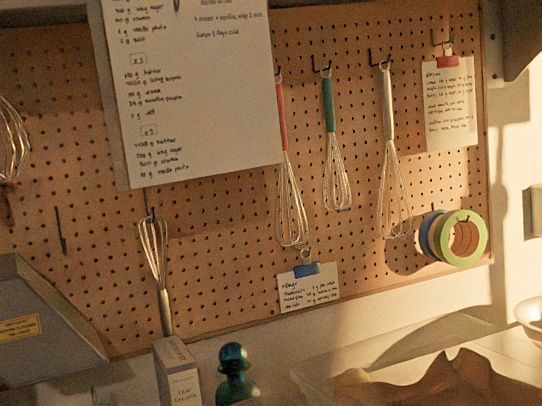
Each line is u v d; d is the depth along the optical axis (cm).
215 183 119.1
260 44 86.6
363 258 133.5
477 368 115.2
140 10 80.1
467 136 133.8
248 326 125.2
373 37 127.6
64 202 109.4
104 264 113.3
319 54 123.7
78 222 110.7
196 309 121.0
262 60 87.0
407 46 130.8
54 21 107.4
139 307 116.8
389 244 135.5
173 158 84.1
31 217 107.7
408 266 138.1
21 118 105.1
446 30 133.9
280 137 89.5
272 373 131.8
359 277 133.8
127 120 81.3
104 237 112.7
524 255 153.5
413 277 139.0
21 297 80.3
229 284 122.9
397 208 135.1
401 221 132.4
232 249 122.2
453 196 140.2
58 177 108.5
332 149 127.5
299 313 129.1
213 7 83.5
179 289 119.2
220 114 85.8
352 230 131.6
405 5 129.4
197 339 121.5
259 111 87.8
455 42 135.1
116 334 115.8
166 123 83.2
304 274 123.2
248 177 121.5
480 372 114.7
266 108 88.2
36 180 109.6
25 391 113.5
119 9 79.1
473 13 135.9
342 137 127.9
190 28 82.8
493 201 147.8
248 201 122.1
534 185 150.2
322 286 125.3
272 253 125.5
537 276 156.0
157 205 115.5
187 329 120.8
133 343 117.2
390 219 132.9
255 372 130.3
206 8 83.2
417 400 115.6
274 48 120.1
